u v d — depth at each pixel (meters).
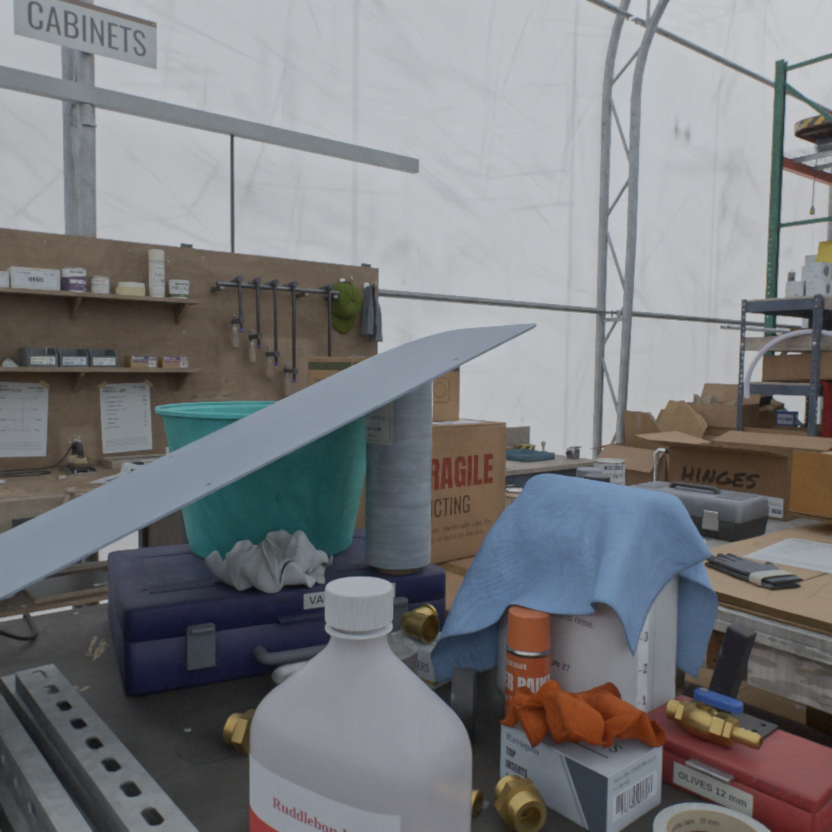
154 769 0.786
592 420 5.810
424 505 1.104
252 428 0.975
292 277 3.735
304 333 3.795
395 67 4.498
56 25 3.047
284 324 3.723
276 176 4.068
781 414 5.186
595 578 0.818
